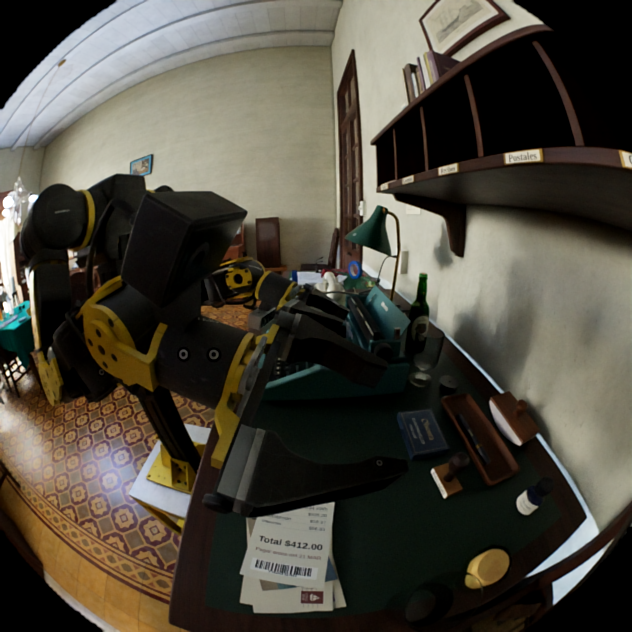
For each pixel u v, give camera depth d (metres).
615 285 0.153
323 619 0.105
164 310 0.124
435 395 0.493
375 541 0.215
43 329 0.166
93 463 0.831
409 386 0.532
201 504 0.260
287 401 0.500
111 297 0.126
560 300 0.301
